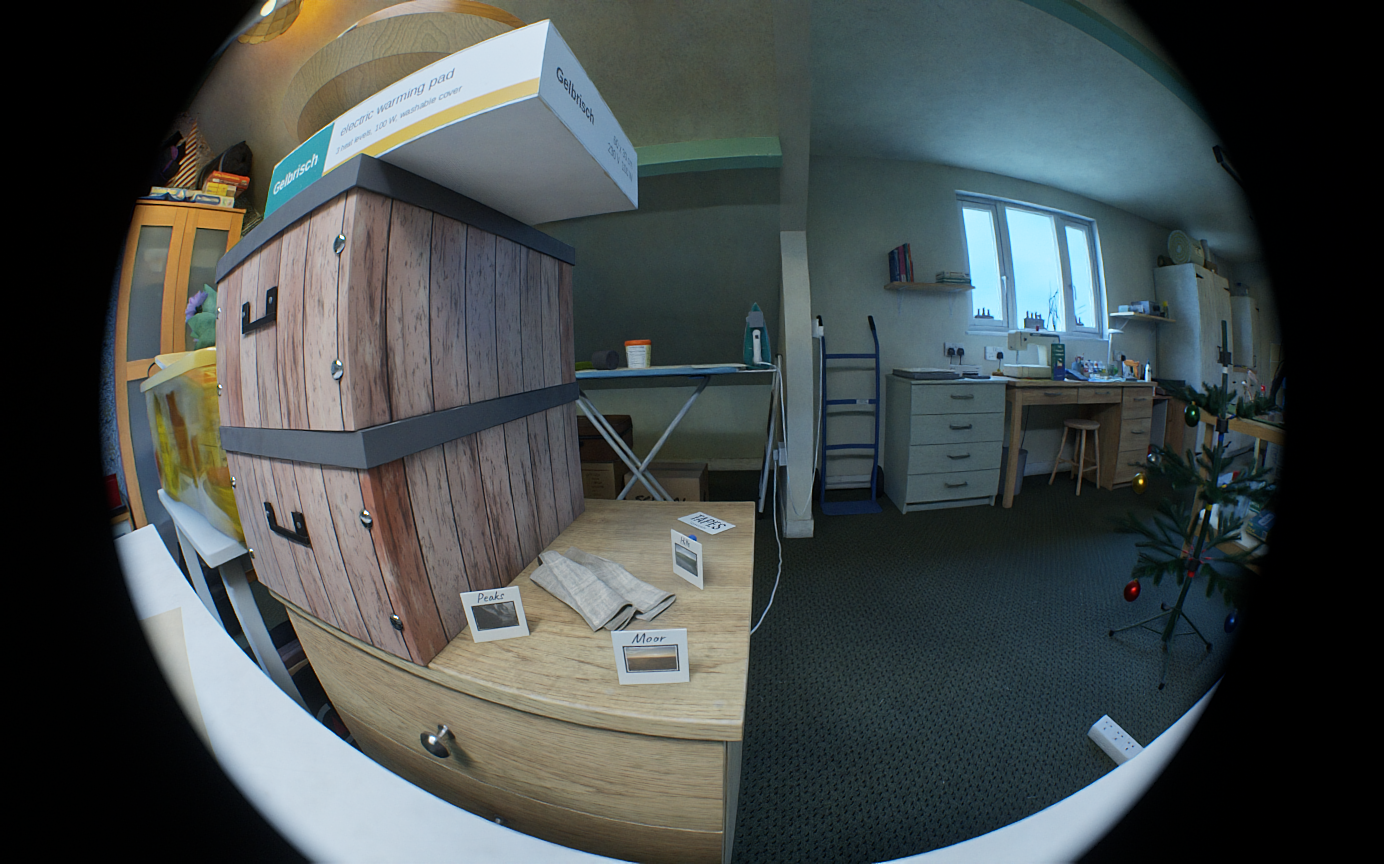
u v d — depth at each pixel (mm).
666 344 2872
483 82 202
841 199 2559
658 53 1162
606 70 1220
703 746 251
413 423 287
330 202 215
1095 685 644
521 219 435
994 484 2130
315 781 68
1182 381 1881
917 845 431
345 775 81
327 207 216
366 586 257
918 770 649
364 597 260
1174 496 1516
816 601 1506
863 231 2568
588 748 267
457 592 326
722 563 469
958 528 1955
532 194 365
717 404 3377
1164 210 1703
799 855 487
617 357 1806
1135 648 673
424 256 296
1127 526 828
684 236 2008
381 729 325
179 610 105
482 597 308
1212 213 1170
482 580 368
